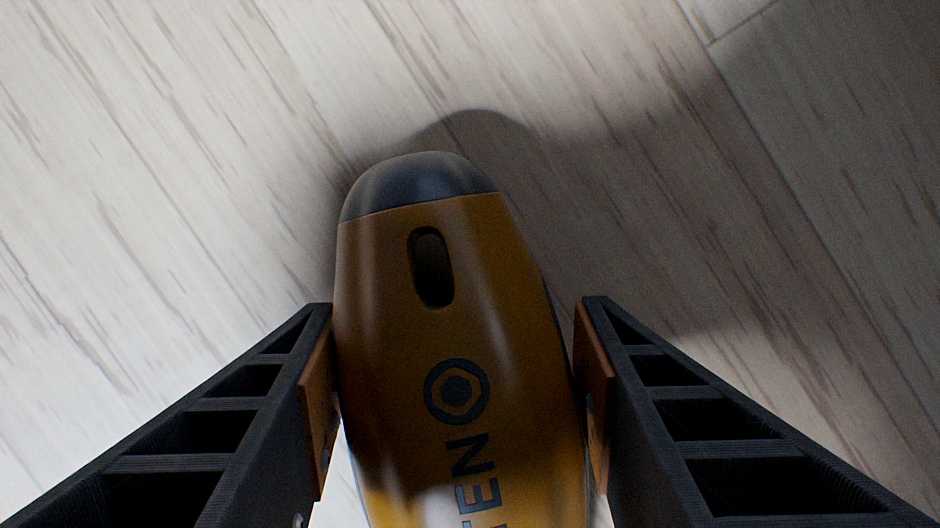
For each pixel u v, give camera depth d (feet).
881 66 0.376
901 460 0.388
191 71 0.349
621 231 0.370
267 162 0.354
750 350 0.379
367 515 0.290
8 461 0.353
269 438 0.222
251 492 0.203
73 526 0.196
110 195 0.350
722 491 0.209
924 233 0.383
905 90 0.378
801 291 0.379
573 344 0.340
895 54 0.376
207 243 0.354
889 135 0.378
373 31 0.355
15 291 0.349
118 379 0.354
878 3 0.374
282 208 0.356
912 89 0.378
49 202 0.348
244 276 0.357
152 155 0.350
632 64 0.366
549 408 0.279
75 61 0.345
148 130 0.349
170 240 0.353
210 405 0.240
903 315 0.384
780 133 0.374
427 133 0.360
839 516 0.177
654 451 0.207
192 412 0.237
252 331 0.358
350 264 0.285
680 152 0.370
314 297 0.360
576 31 0.363
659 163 0.370
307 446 0.270
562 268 0.369
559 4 0.361
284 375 0.259
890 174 0.379
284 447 0.239
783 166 0.375
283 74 0.353
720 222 0.374
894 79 0.377
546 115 0.364
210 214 0.354
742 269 0.376
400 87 0.358
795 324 0.380
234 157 0.353
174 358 0.356
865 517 0.176
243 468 0.202
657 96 0.368
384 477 0.275
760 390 0.380
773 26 0.370
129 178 0.350
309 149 0.356
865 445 0.386
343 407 0.289
